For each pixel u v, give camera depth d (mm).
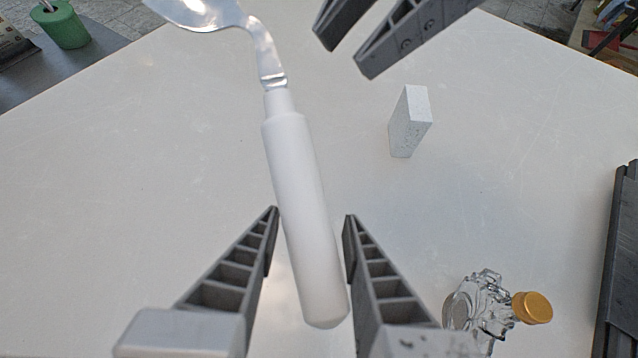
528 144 593
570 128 628
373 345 73
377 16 773
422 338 68
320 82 627
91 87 561
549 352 401
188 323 63
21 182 453
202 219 450
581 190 547
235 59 638
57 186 455
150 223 439
